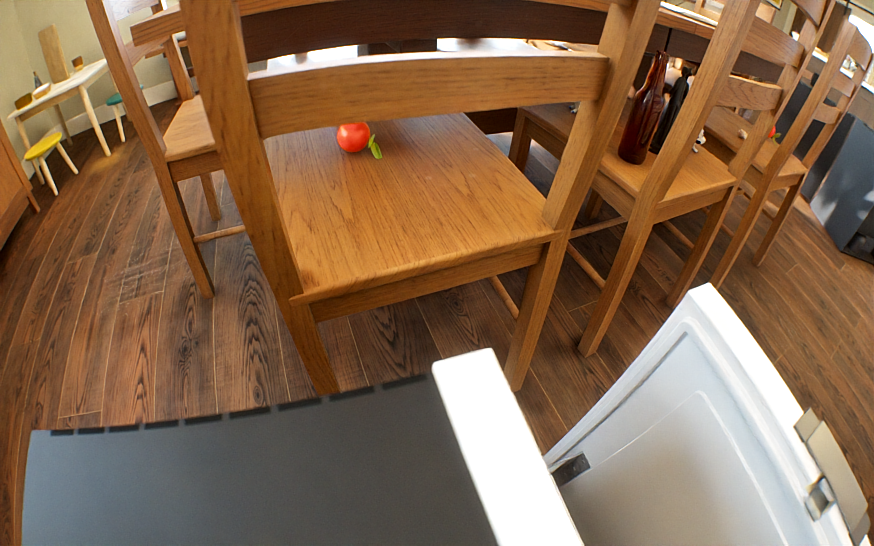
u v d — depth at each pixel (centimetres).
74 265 99.5
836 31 281.8
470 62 27.1
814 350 87.3
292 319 43.5
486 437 19.3
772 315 98.6
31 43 125.5
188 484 16.2
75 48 150.4
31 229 112.8
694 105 44.3
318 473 18.0
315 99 25.7
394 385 22.3
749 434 22.8
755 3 29.6
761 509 20.0
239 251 108.8
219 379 78.6
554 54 30.0
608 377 84.5
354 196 54.5
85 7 136.2
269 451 18.5
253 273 102.8
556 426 75.9
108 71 159.9
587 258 113.6
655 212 60.9
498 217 52.5
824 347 87.8
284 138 67.5
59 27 133.0
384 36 45.7
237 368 81.3
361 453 19.1
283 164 60.6
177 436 18.1
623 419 40.9
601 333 83.2
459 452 19.5
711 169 70.8
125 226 115.6
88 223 116.4
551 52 30.5
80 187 136.2
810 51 42.1
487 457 18.5
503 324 95.1
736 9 31.5
